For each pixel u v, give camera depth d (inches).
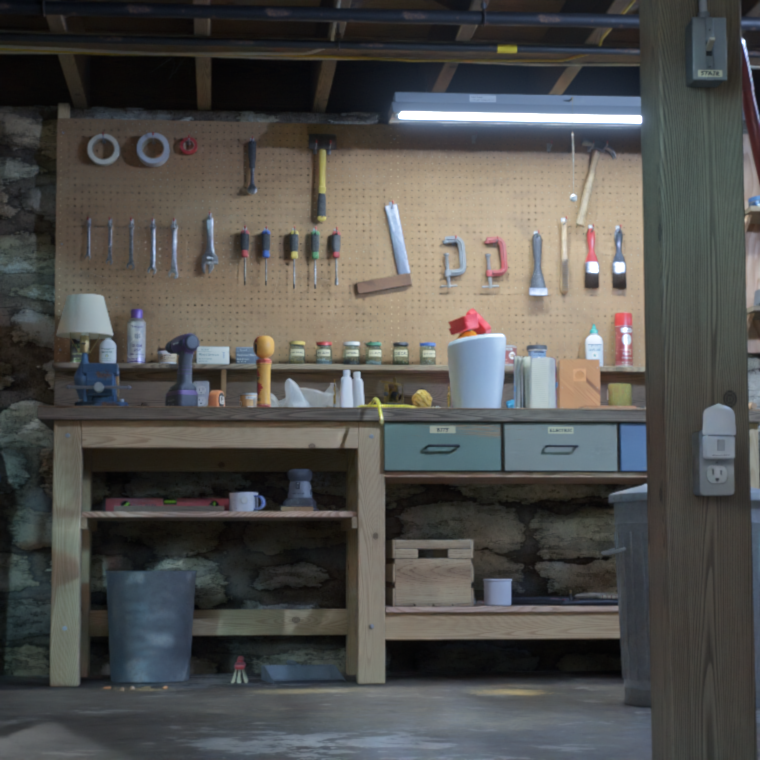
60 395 255.97
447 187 263.71
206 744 156.72
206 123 261.49
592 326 261.38
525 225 264.18
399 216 262.66
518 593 261.31
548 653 261.40
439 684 232.35
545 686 228.28
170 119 263.94
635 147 266.79
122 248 258.65
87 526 235.30
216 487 258.92
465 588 238.69
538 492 263.02
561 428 238.76
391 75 271.83
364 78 271.42
